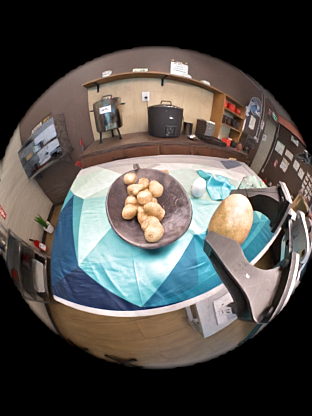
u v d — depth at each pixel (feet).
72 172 3.557
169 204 1.204
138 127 3.006
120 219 0.984
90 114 1.966
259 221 1.190
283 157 2.848
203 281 0.773
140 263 0.903
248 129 3.098
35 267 1.471
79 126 2.171
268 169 5.425
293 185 2.467
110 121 1.929
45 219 3.432
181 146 2.533
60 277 0.629
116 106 1.665
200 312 1.134
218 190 1.553
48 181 3.173
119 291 0.705
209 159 2.407
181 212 1.025
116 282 0.760
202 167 2.058
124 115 2.476
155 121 2.153
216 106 2.169
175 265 0.896
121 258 0.921
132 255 0.949
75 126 2.082
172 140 2.407
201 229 1.143
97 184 1.618
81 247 0.936
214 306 1.150
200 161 2.250
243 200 0.196
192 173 1.863
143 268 0.873
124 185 1.269
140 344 0.975
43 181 2.978
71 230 1.052
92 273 0.776
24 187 1.676
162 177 1.317
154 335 1.374
